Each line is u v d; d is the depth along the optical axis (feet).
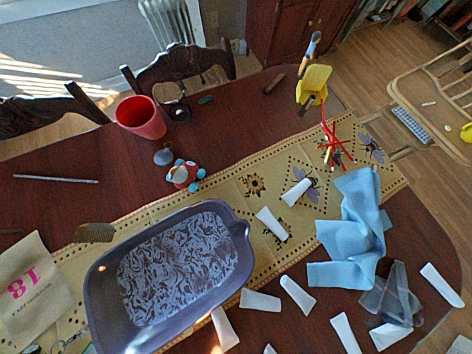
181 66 1.553
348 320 1.164
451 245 1.392
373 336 1.123
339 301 1.197
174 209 1.306
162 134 1.471
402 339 1.153
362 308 1.195
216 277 1.157
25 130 1.357
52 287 1.073
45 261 1.123
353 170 1.541
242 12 4.212
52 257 1.138
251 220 1.327
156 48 4.001
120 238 1.211
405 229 1.405
